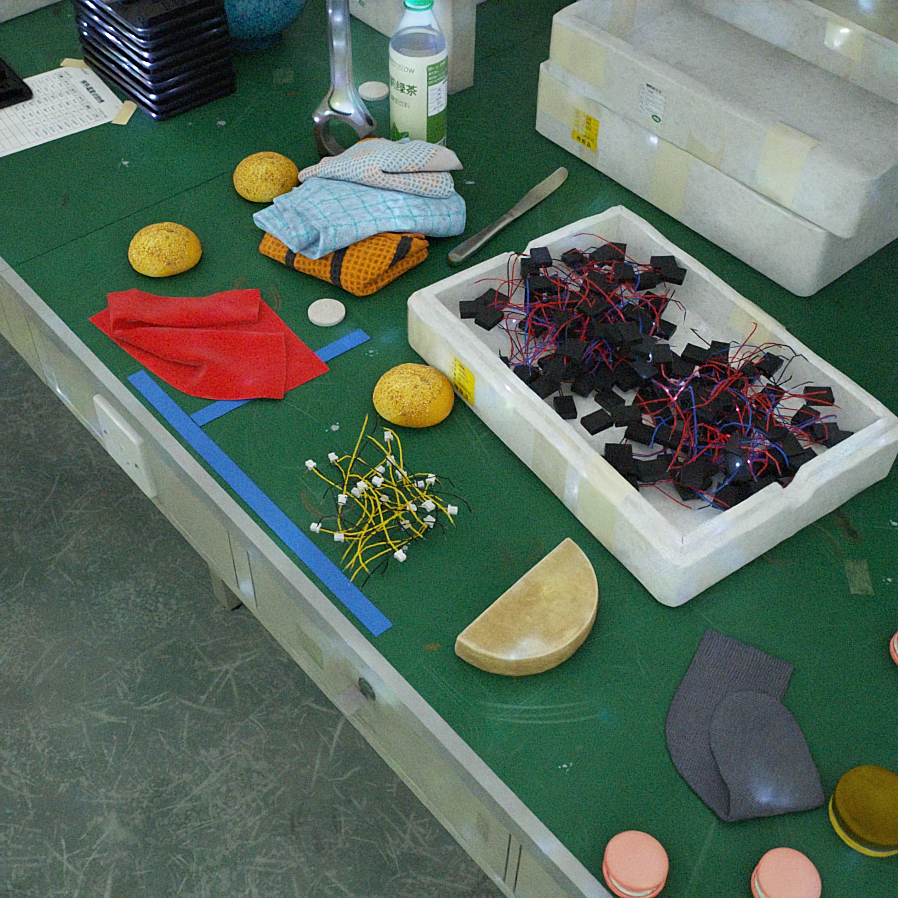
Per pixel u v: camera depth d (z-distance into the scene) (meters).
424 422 1.113
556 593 0.967
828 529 1.054
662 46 1.387
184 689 1.787
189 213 1.342
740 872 0.845
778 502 0.994
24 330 1.318
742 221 1.269
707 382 1.106
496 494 1.074
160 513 2.012
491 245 1.313
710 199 1.289
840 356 1.204
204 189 1.373
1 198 1.355
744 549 0.999
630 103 1.303
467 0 1.438
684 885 0.838
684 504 1.043
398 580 1.009
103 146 1.427
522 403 1.068
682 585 0.970
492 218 1.346
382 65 1.561
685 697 0.935
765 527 0.994
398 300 1.249
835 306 1.255
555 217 1.349
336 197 1.255
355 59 1.569
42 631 1.851
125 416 1.155
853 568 1.026
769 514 0.987
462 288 1.173
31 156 1.410
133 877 1.595
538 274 1.197
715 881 0.840
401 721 0.970
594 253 1.185
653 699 0.937
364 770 1.705
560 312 1.136
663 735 0.916
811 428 1.093
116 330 1.196
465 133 1.459
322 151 1.404
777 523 1.004
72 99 1.492
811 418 1.094
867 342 1.219
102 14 1.429
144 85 1.461
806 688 0.946
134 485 2.052
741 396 1.046
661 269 1.175
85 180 1.380
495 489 1.078
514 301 1.219
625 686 0.944
